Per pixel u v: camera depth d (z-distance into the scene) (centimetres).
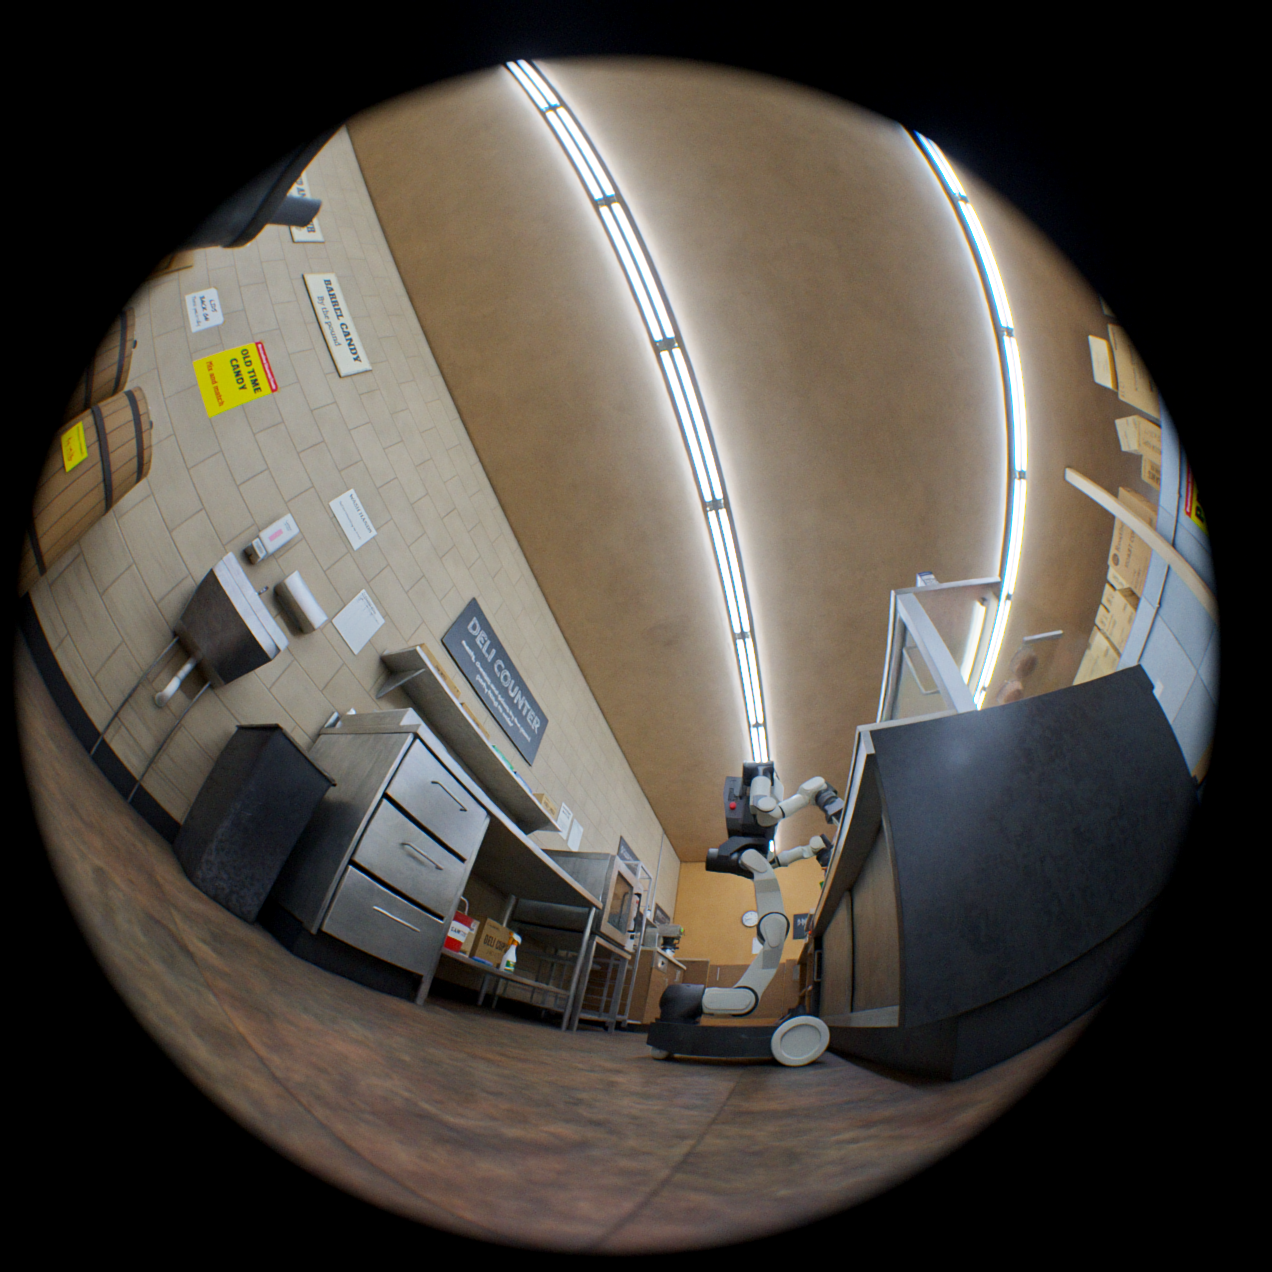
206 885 55.9
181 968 14.2
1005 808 49.3
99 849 15.8
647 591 351.1
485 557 295.7
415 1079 27.1
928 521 253.0
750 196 128.9
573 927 232.8
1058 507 193.7
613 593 358.6
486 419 272.5
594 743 433.5
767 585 325.0
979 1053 19.8
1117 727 40.3
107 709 55.7
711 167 116.1
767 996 342.1
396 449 211.5
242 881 67.5
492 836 175.6
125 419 35.0
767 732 437.7
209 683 101.3
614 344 224.7
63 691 34.9
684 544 316.6
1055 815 41.1
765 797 159.2
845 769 459.2
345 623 174.8
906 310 155.5
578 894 214.3
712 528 303.2
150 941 12.6
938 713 72.2
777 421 239.6
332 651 166.3
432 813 128.1
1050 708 56.4
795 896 576.3
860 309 168.3
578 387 249.0
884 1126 14.2
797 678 381.3
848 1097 30.8
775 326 195.1
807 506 274.7
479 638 276.4
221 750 104.2
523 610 338.4
